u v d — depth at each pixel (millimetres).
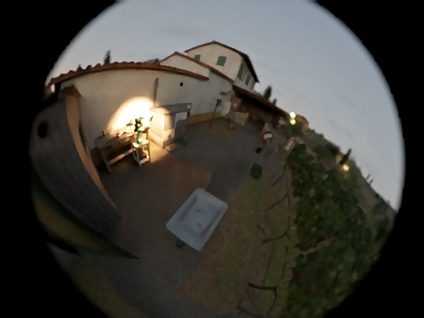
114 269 579
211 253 1511
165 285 800
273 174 4159
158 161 2899
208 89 5034
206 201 1887
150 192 2097
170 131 3286
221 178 3140
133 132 2215
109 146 1680
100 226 874
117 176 1999
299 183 1850
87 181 636
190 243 1116
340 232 451
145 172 2450
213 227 1415
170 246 1407
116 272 558
